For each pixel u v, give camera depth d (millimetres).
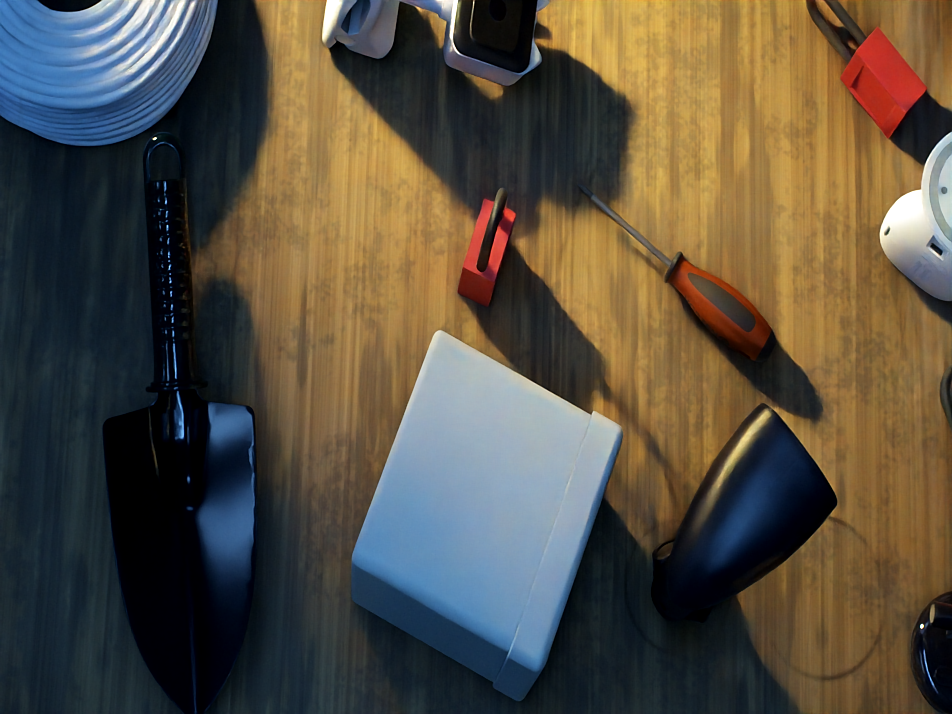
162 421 1123
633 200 1183
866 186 1197
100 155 1160
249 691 1103
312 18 1189
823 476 993
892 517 1155
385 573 1006
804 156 1198
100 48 1113
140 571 1093
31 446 1121
